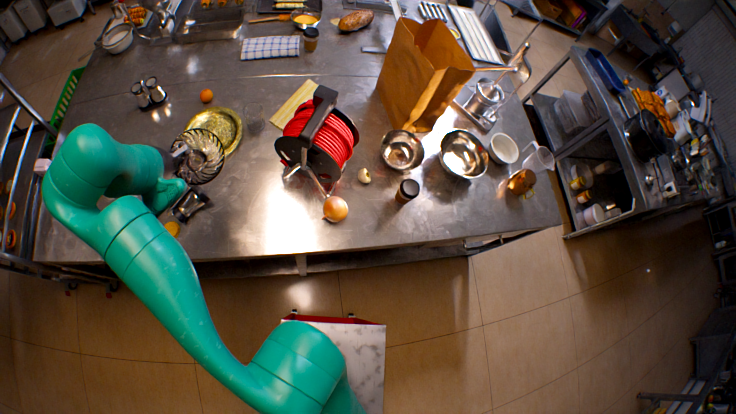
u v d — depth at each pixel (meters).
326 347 0.270
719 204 3.288
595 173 2.245
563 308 1.957
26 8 1.203
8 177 0.642
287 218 0.889
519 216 1.084
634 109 1.702
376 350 0.896
